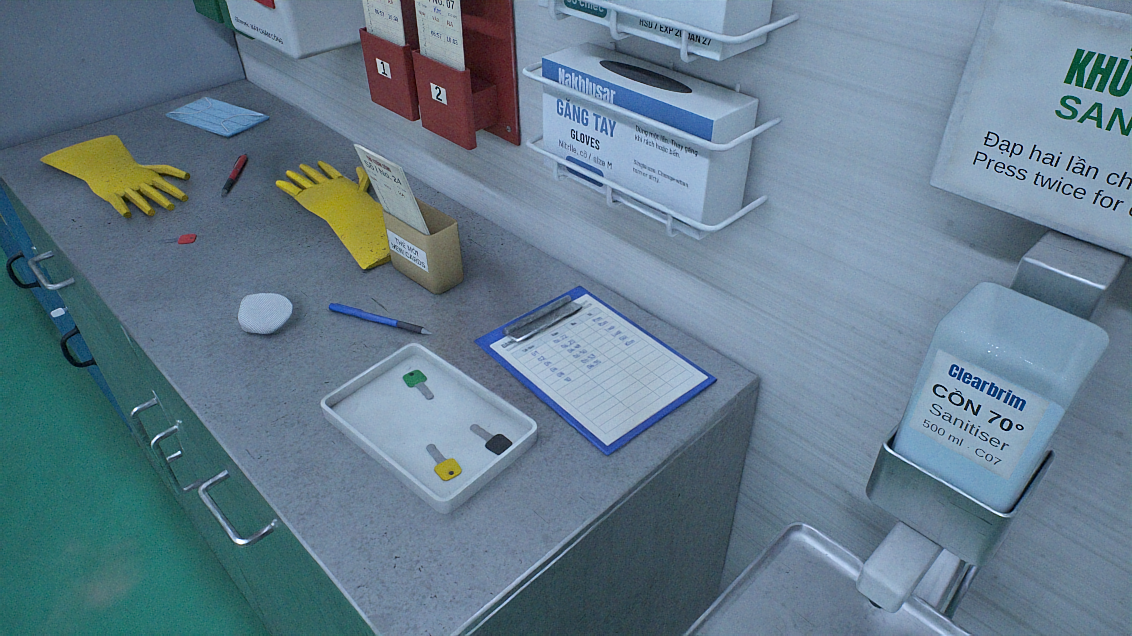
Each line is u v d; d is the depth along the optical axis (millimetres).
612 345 876
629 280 946
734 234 787
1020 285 502
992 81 499
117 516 1746
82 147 1276
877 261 678
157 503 1774
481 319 925
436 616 623
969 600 777
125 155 1255
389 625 617
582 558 718
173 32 1423
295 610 966
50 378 2113
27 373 2130
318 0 1034
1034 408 448
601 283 991
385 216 955
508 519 697
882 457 543
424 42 924
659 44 747
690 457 798
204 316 936
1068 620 701
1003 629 761
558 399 809
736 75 699
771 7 628
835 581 727
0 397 2056
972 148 527
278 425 792
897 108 603
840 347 752
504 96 951
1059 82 472
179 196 1149
